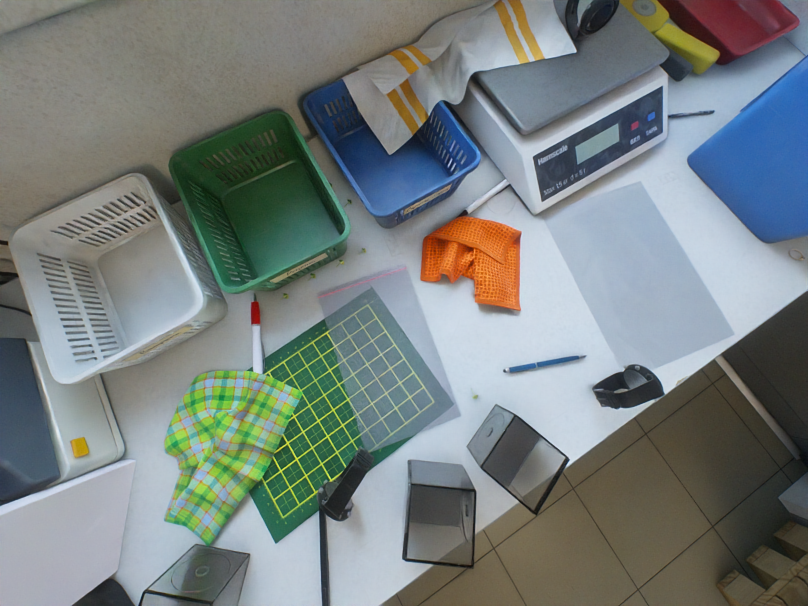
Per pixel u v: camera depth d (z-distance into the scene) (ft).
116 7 0.956
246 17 1.153
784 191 1.385
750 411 4.024
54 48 0.962
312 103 1.428
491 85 1.376
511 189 1.635
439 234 1.488
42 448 1.031
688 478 3.815
